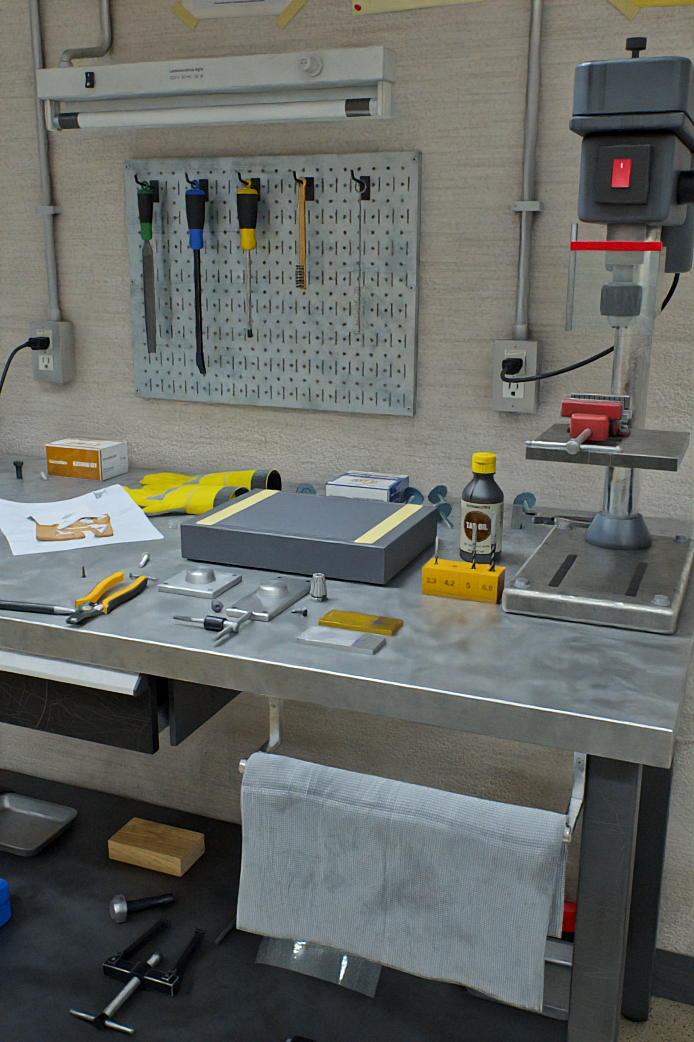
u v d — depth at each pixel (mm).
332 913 1054
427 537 1480
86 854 2000
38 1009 1595
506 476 1760
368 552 1319
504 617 1221
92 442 1951
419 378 1777
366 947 1050
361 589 1317
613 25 1532
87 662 1182
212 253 1847
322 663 1084
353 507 1505
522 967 984
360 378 1797
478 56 1614
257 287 1830
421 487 1823
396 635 1163
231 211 1814
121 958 1673
